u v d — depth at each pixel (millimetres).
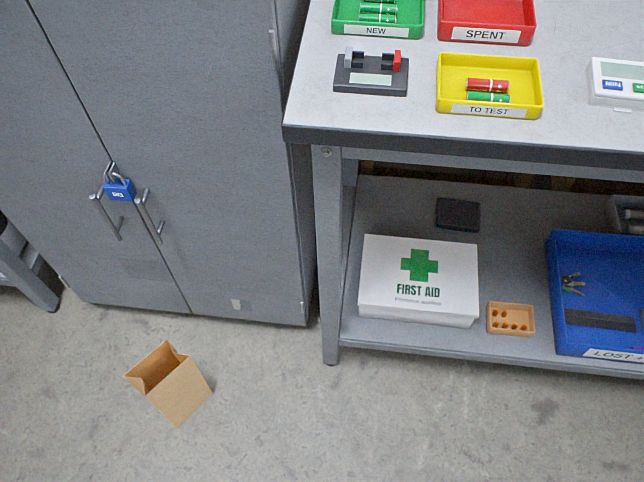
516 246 1366
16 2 666
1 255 1255
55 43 713
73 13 669
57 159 929
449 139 618
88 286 1368
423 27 722
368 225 1410
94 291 1390
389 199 1454
